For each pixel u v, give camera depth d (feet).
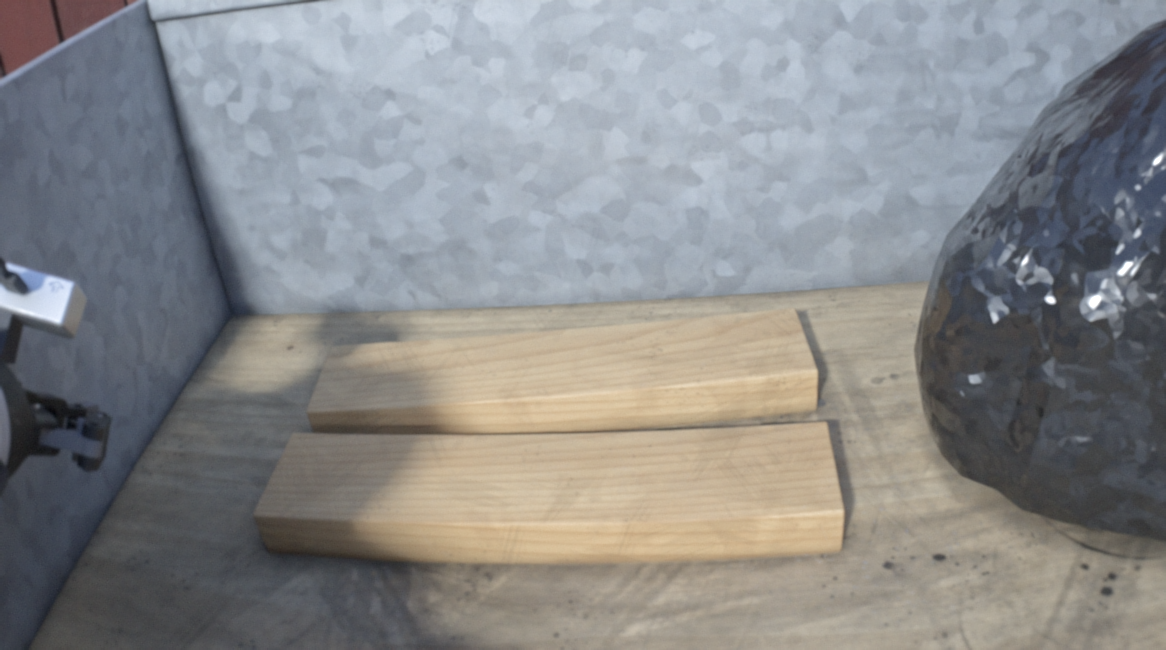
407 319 2.765
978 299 1.782
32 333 1.792
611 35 2.471
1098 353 1.617
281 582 1.801
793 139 2.602
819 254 2.756
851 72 2.522
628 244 2.732
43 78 1.889
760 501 1.837
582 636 1.682
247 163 2.606
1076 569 1.718
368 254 2.736
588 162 2.622
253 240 2.713
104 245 2.130
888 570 1.786
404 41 2.465
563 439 2.050
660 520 1.806
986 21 2.463
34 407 1.372
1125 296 1.574
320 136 2.575
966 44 2.491
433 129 2.573
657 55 2.496
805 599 1.737
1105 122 1.677
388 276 2.769
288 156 2.599
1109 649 1.519
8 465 1.195
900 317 2.628
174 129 2.534
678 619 1.712
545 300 2.808
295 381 2.486
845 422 2.231
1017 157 1.865
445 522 1.817
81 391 1.960
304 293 2.793
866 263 2.772
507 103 2.545
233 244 2.718
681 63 2.506
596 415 2.229
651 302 2.789
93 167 2.099
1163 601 1.599
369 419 2.186
